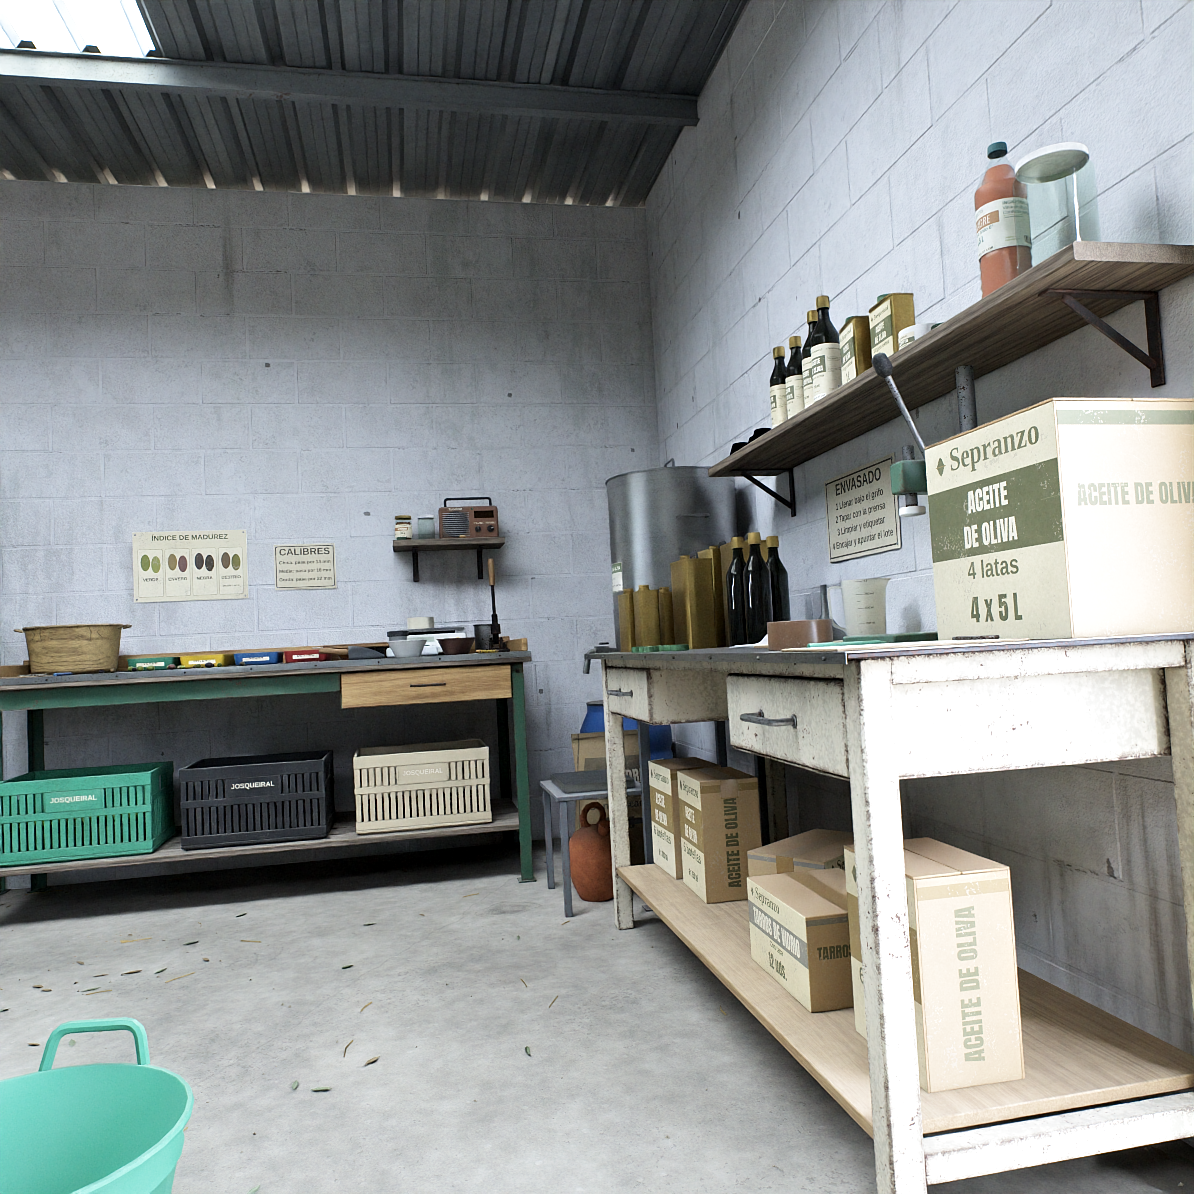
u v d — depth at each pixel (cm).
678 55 347.9
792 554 297.5
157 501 398.9
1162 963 156.1
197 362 405.4
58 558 389.8
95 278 399.1
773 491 293.0
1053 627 132.0
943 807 218.7
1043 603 133.8
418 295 426.2
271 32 323.3
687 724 417.8
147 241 404.5
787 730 150.4
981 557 147.3
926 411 218.7
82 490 393.2
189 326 405.6
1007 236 164.8
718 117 347.1
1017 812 191.9
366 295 421.7
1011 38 183.7
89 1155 138.7
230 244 411.1
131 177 405.7
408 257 426.4
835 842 225.5
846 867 159.2
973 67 195.9
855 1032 157.7
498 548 425.3
